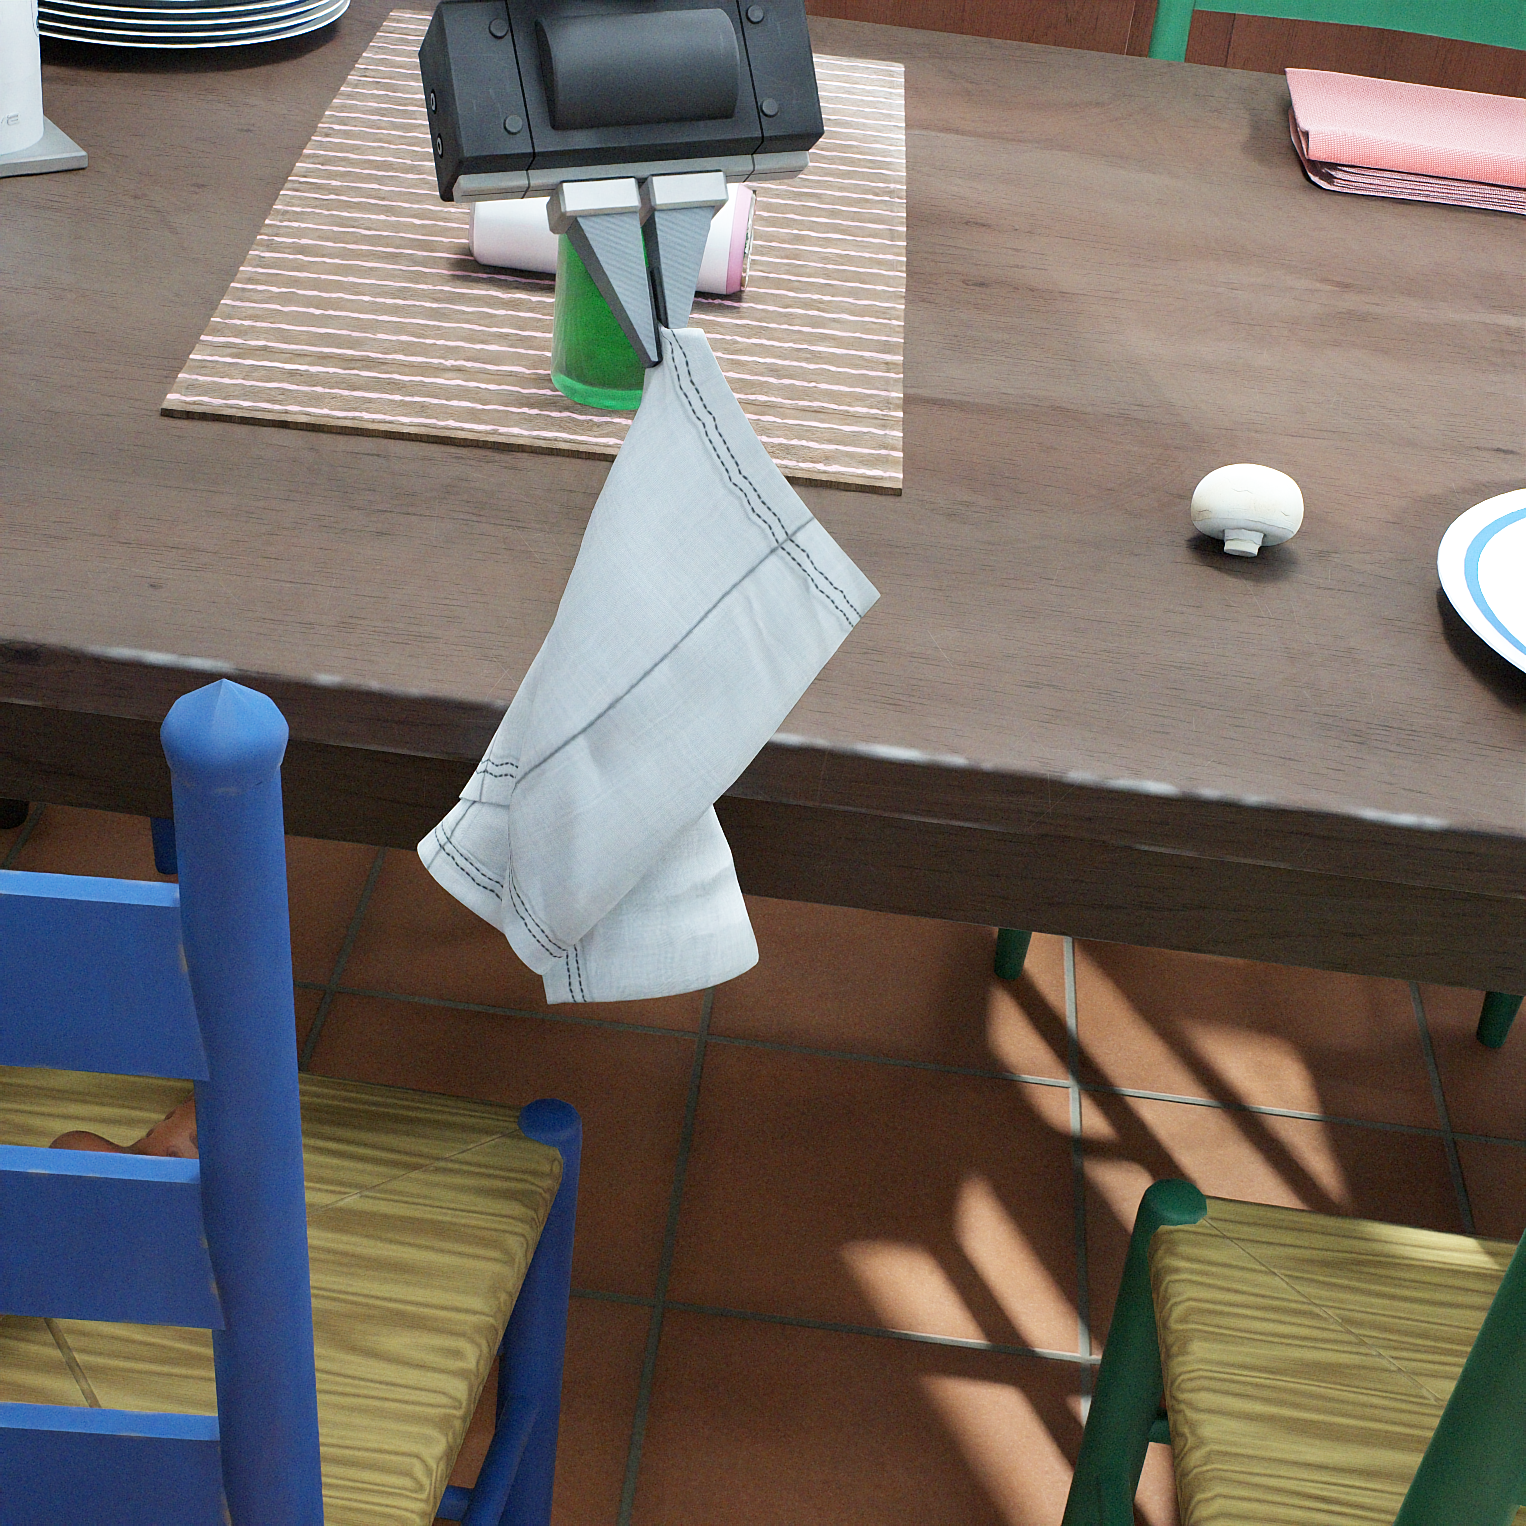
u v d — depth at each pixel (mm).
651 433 839
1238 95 1748
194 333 1224
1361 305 1424
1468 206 1591
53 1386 1040
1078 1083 1996
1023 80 1725
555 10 815
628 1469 1614
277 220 1350
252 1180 681
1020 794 967
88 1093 1195
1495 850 964
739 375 1240
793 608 873
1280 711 1020
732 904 960
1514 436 1286
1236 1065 2037
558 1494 1590
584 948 950
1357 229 1534
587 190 824
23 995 644
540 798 892
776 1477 1621
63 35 1533
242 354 1199
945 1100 1961
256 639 984
